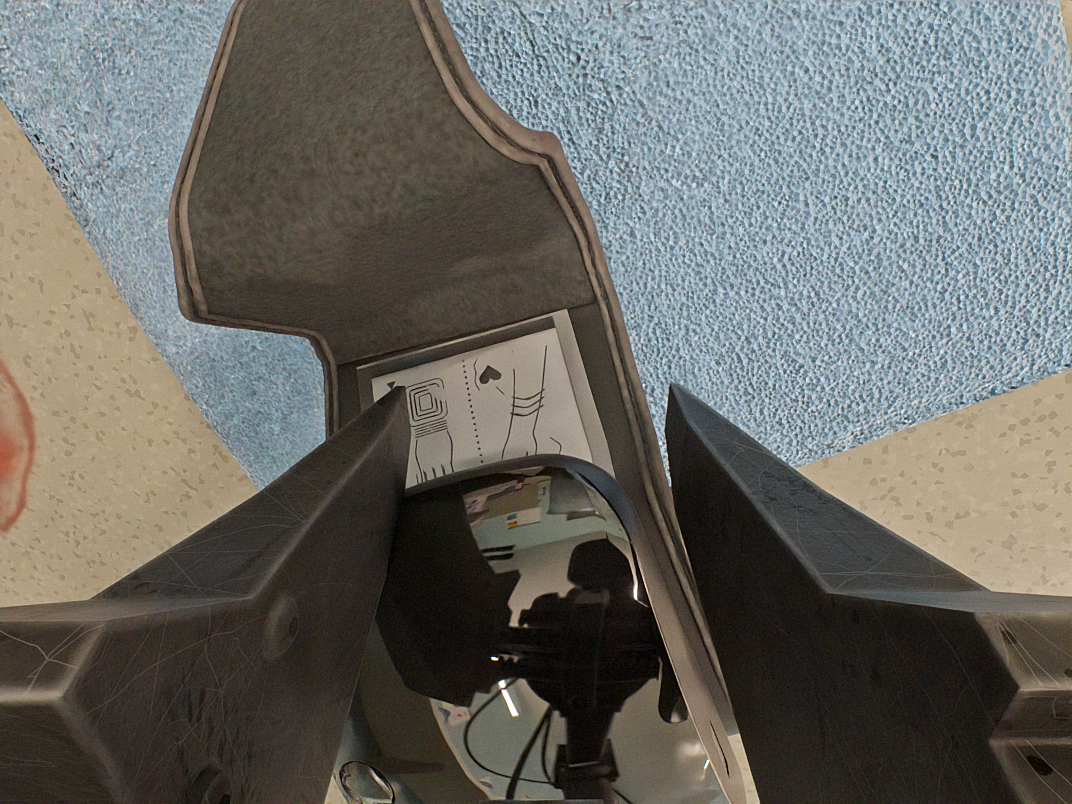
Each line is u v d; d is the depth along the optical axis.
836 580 0.075
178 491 0.194
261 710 0.077
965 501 0.164
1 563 0.214
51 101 0.157
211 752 0.068
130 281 0.171
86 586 0.213
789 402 0.159
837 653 0.072
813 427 0.160
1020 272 0.142
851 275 0.147
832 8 0.130
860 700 0.069
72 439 0.193
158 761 0.059
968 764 0.053
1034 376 0.149
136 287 0.171
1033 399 0.153
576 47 0.139
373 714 0.115
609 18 0.136
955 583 0.074
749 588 0.092
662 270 0.153
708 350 0.157
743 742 0.100
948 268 0.144
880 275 0.146
